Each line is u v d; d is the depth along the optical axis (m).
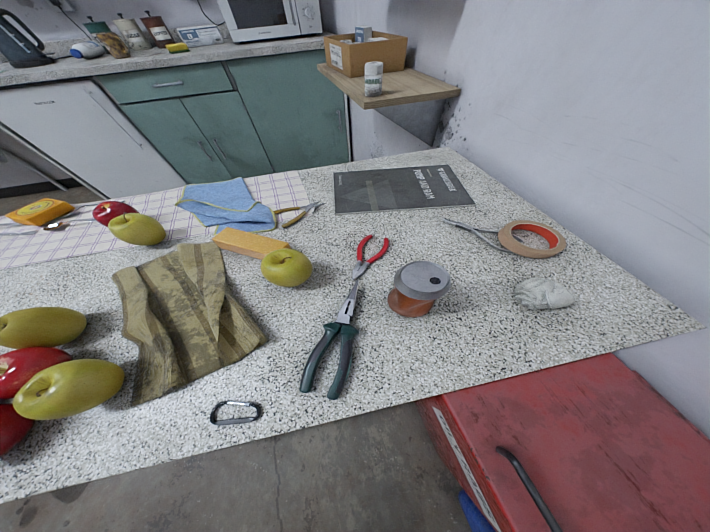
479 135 0.587
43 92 1.104
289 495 0.718
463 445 0.404
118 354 0.329
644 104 0.311
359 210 0.497
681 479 0.307
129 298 0.371
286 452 0.785
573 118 0.391
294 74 1.246
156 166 1.533
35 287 0.418
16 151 1.712
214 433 0.262
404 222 0.470
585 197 0.412
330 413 0.268
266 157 1.639
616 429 0.343
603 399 0.368
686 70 0.272
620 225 0.379
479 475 0.376
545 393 0.378
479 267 0.387
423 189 0.532
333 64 0.788
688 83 0.274
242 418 0.267
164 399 0.288
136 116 1.265
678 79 0.279
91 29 1.180
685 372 0.363
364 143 1.441
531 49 0.415
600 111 0.355
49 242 0.496
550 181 0.460
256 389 0.289
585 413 0.358
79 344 0.342
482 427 0.354
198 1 1.234
